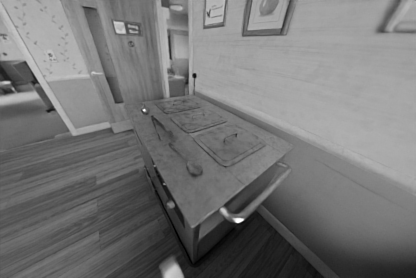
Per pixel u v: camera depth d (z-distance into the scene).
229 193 0.411
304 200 0.813
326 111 0.587
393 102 0.417
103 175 1.450
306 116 0.664
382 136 0.463
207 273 0.838
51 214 1.056
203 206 0.371
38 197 1.166
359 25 0.423
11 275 0.727
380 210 0.525
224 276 0.829
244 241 1.009
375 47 0.411
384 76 0.416
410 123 0.399
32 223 0.982
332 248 0.747
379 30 0.392
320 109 0.604
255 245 0.988
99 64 1.593
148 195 1.293
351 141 0.545
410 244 0.471
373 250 0.580
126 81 1.879
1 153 1.598
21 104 3.028
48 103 2.574
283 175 0.534
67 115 1.870
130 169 1.555
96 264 0.826
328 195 0.687
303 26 0.551
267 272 0.853
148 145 0.589
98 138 2.032
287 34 0.610
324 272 0.820
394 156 0.451
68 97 1.777
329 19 0.478
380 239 0.548
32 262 0.792
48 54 1.442
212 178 0.457
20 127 2.155
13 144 1.767
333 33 0.483
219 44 0.973
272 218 1.084
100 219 1.067
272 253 0.947
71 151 1.738
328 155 0.634
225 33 0.897
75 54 1.604
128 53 1.719
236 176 0.471
